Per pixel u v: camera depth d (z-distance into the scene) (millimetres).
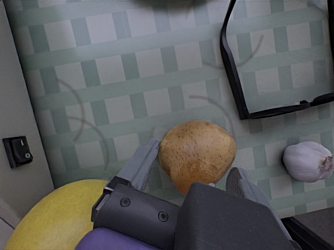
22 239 92
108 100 180
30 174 145
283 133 196
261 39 184
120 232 53
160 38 177
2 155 123
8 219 125
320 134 200
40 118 177
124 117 182
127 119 183
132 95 181
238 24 181
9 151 126
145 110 183
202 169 130
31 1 166
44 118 177
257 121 193
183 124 156
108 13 172
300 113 195
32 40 169
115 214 56
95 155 184
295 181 203
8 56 146
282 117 194
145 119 184
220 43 178
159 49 178
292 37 187
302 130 198
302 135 198
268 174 200
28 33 168
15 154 130
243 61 185
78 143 182
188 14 177
